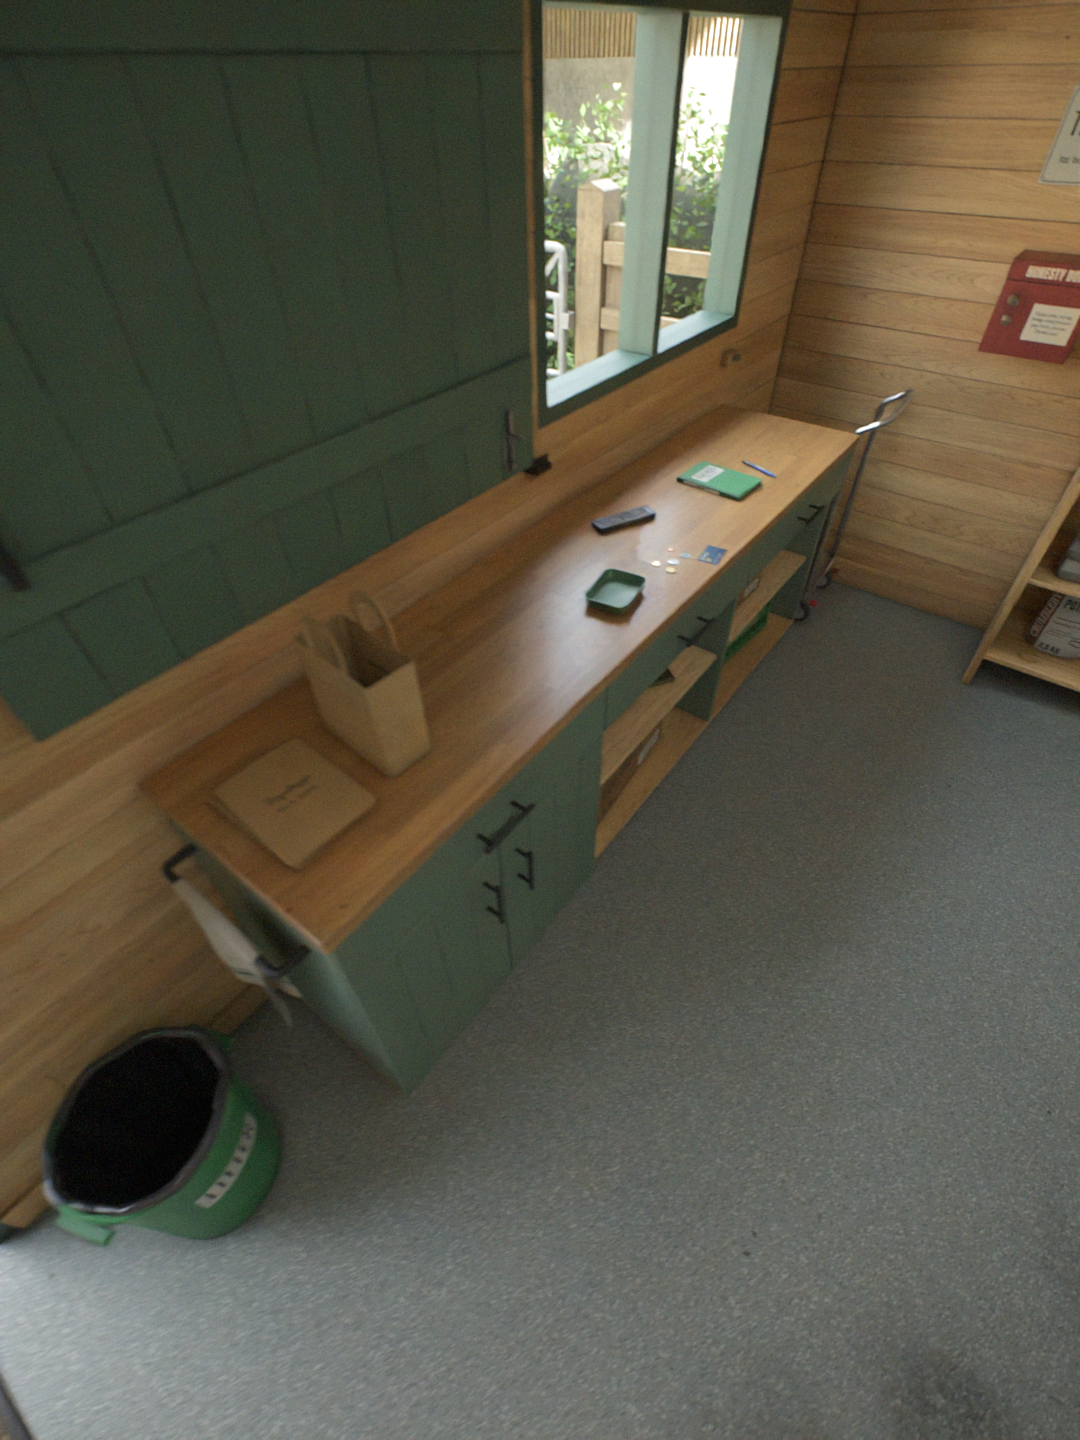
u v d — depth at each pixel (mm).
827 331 2634
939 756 2386
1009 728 2481
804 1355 1288
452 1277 1378
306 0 878
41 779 1077
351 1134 1566
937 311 2389
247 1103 1358
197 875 1430
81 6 717
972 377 2435
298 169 968
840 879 2034
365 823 1128
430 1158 1529
